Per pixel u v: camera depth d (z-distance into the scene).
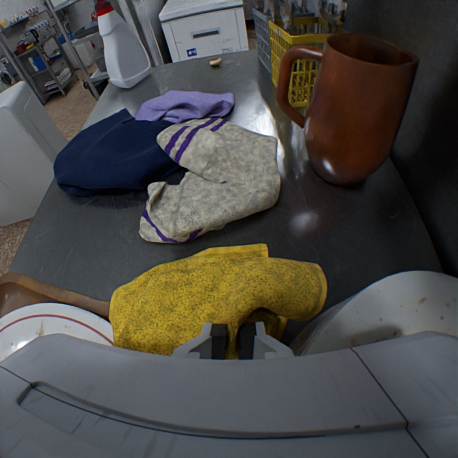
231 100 0.403
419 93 0.132
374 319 0.079
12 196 1.535
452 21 0.067
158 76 0.614
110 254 0.292
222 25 1.394
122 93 0.616
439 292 0.058
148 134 0.407
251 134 0.335
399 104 0.118
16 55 2.982
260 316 0.127
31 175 1.425
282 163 0.282
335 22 0.229
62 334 0.104
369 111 0.136
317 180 0.241
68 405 0.054
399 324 0.068
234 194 0.252
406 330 0.064
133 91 0.600
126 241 0.297
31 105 1.336
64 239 0.337
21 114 1.192
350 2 0.214
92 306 0.210
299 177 0.257
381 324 0.075
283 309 0.110
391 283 0.083
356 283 0.145
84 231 0.334
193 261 0.211
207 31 1.457
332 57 0.149
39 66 3.107
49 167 1.398
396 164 0.192
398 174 0.181
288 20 0.272
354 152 0.166
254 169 0.262
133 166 0.338
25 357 0.079
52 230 0.359
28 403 0.053
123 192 0.361
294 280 0.117
